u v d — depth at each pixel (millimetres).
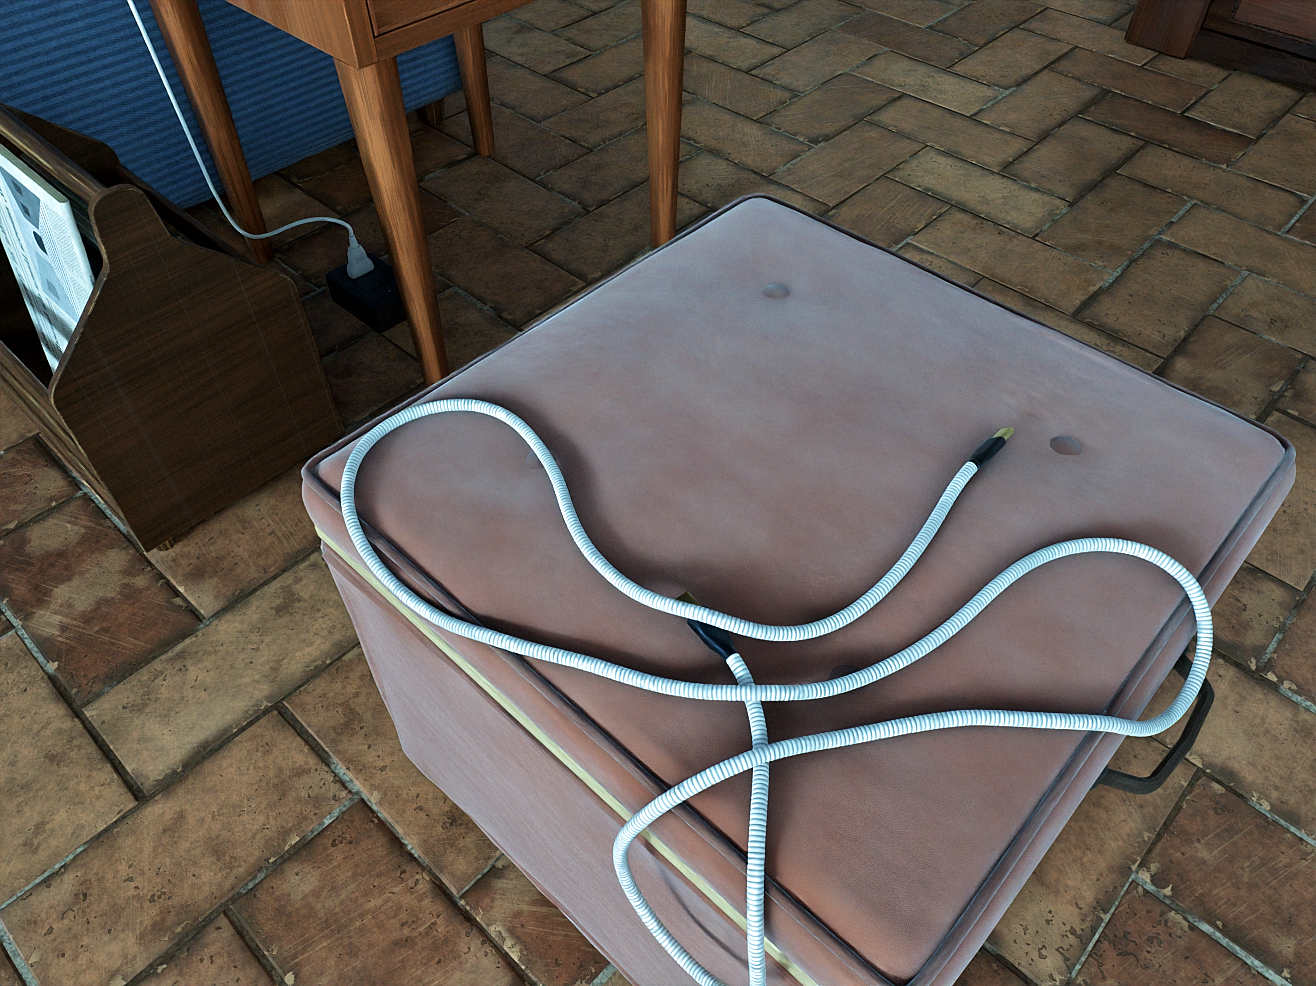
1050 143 1671
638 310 687
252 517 1098
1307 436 1187
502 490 578
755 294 707
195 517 1046
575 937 793
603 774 480
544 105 1765
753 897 421
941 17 2031
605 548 541
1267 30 1763
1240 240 1472
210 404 987
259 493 1123
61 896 815
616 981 771
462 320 1340
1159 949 787
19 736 915
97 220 813
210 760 899
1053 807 453
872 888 419
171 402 953
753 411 607
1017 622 509
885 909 413
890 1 2084
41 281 996
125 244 841
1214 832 852
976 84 1822
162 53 1261
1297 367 1276
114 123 1262
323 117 1478
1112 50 1920
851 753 462
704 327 669
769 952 468
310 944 790
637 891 506
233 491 1066
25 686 951
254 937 794
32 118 1084
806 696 470
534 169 1612
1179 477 584
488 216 1517
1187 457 595
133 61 1240
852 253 740
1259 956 784
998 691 483
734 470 575
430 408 618
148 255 860
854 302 691
